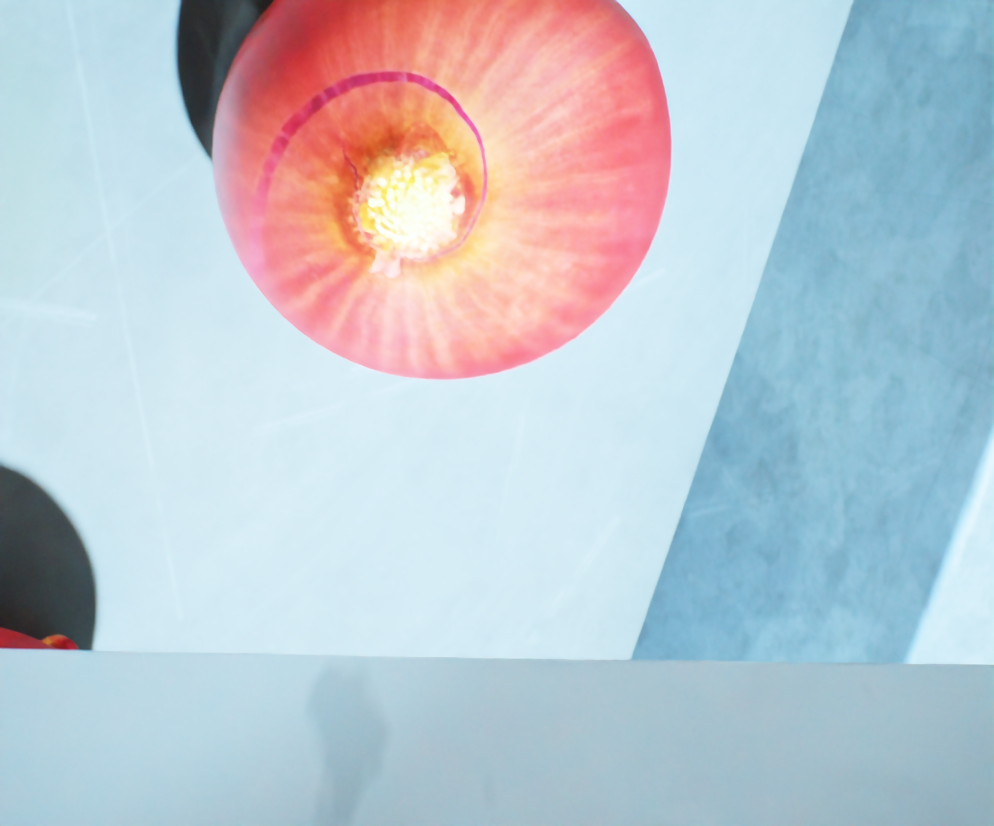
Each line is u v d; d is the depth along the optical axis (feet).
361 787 0.219
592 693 0.244
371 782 0.220
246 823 0.210
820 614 1.404
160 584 1.258
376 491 1.330
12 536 1.182
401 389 1.311
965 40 1.340
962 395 1.327
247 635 1.313
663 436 1.466
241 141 1.023
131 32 1.106
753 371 1.463
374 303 1.003
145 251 1.164
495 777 0.222
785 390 1.440
